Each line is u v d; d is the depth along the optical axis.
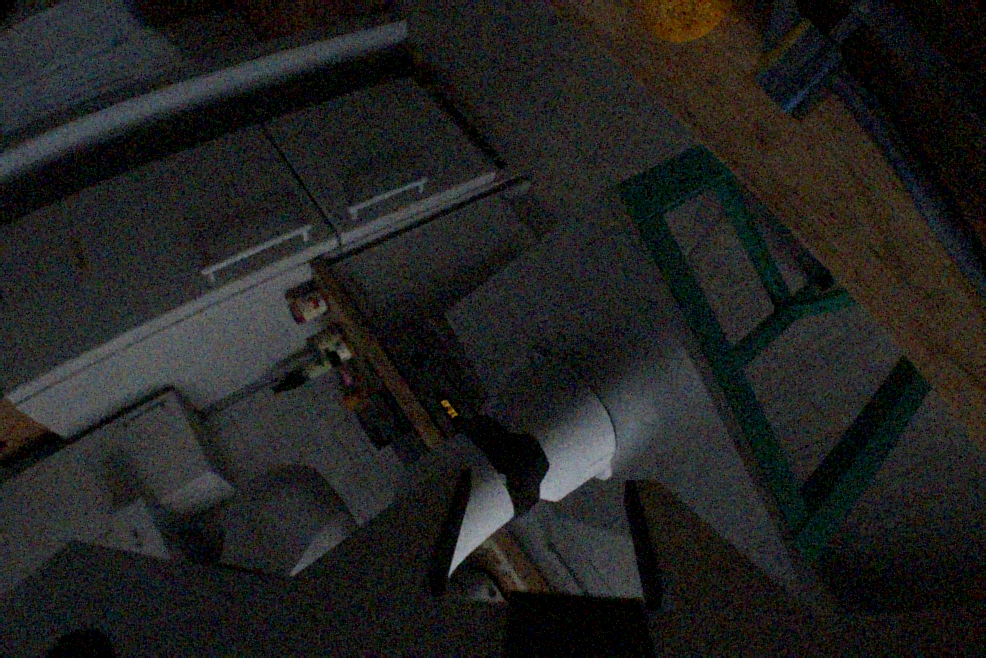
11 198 1.567
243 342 1.692
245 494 0.443
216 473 1.535
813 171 0.275
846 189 0.264
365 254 1.657
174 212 1.499
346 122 1.806
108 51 3.481
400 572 0.078
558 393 0.558
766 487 0.424
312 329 1.913
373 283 1.614
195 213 1.512
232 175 1.604
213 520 1.714
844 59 0.208
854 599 1.508
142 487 1.428
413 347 1.493
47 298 1.294
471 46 1.846
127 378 1.437
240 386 1.905
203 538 1.689
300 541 0.427
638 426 0.520
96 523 1.354
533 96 1.718
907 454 1.203
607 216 0.414
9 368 1.187
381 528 0.089
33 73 3.250
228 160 1.628
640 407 0.502
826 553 1.564
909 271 0.255
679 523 0.092
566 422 0.545
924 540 1.253
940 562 1.232
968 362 0.247
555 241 0.486
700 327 0.425
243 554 0.412
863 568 1.479
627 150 1.510
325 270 1.555
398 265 1.663
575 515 0.766
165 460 1.477
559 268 0.501
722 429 0.421
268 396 1.954
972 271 0.205
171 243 1.450
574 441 0.546
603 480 0.639
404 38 2.155
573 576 1.288
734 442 0.418
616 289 0.447
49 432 1.479
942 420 1.089
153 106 1.684
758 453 0.429
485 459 0.514
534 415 0.545
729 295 1.459
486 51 1.794
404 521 0.092
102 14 3.834
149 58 3.508
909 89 0.215
